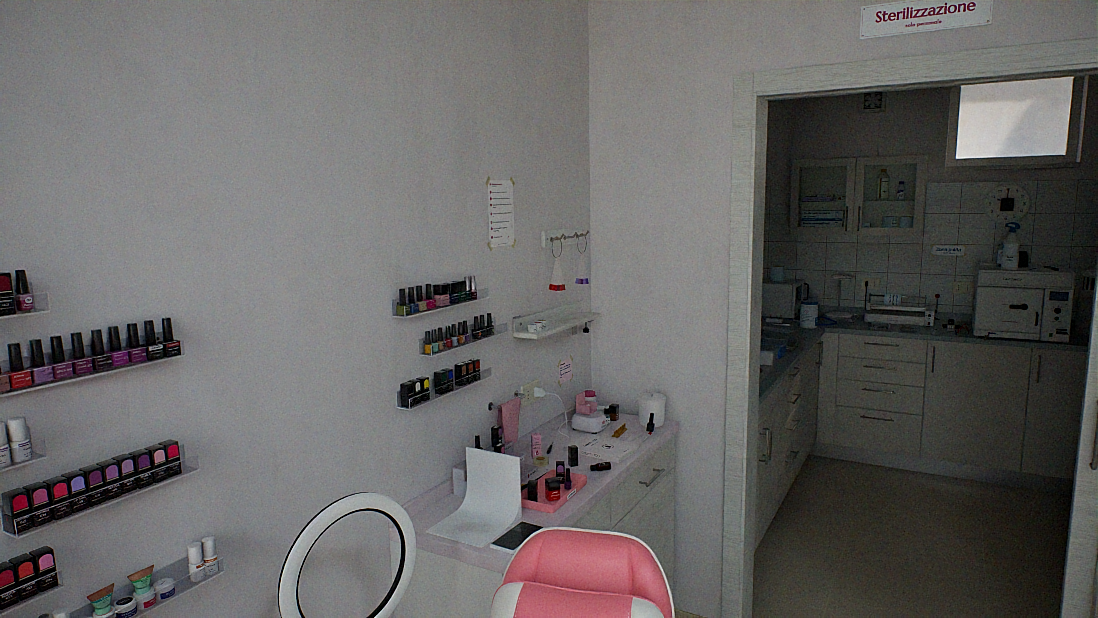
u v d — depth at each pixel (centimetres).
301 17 155.4
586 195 280.8
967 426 422.8
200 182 137.2
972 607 301.9
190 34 133.5
